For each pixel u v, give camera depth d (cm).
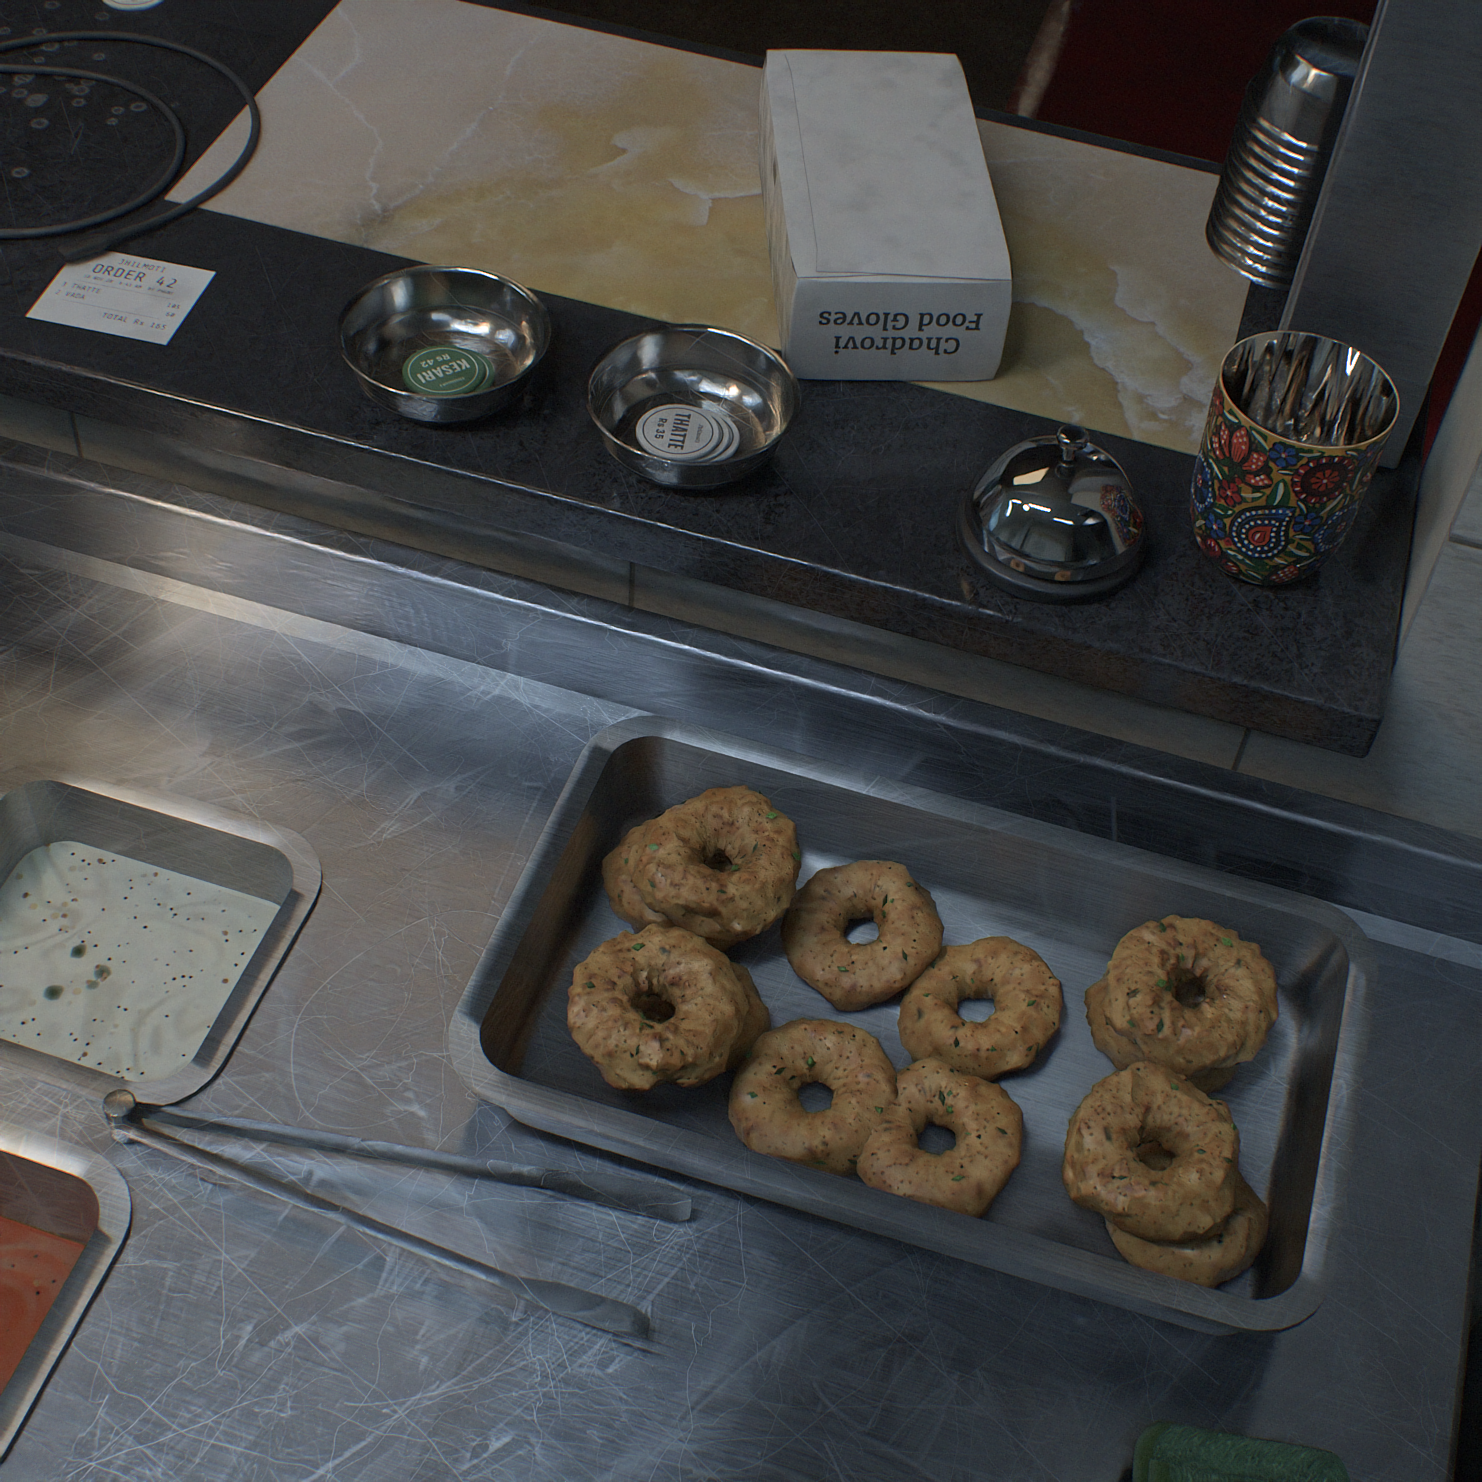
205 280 102.3
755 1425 82.2
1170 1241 84.6
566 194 108.9
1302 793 97.7
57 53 114.5
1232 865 100.4
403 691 105.8
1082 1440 82.7
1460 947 99.4
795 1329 84.9
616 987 88.3
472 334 100.8
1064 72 312.1
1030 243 109.0
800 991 95.6
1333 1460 81.0
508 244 105.7
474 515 96.3
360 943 95.7
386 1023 93.0
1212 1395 84.3
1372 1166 91.8
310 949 95.2
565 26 119.6
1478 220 88.7
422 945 95.8
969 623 92.0
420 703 105.3
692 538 93.3
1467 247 89.8
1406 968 99.0
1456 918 98.5
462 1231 86.7
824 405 99.4
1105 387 101.7
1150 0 328.1
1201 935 92.2
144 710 103.7
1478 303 282.0
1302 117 101.3
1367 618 92.7
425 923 96.6
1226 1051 88.8
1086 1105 86.3
